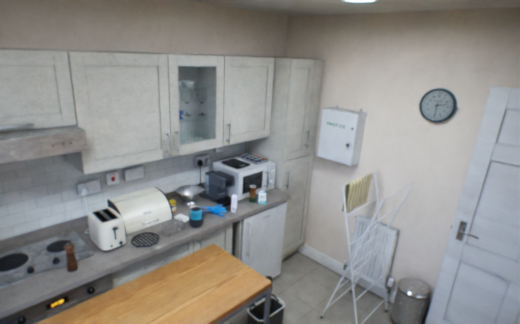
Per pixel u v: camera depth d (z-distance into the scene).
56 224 2.277
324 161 3.345
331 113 3.003
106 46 2.203
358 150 2.998
